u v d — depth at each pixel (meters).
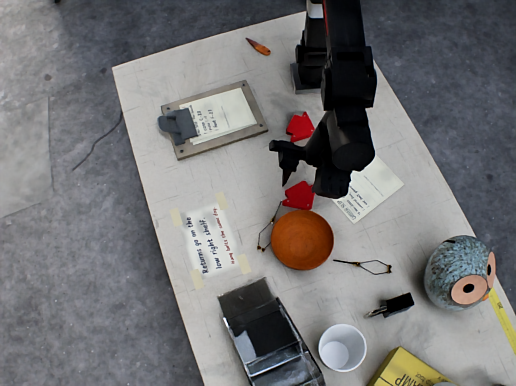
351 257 0.968
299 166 1.058
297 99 1.135
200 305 0.930
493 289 0.930
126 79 1.170
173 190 1.037
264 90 1.147
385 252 0.971
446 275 0.805
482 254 0.797
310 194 1.015
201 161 1.067
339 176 0.744
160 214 1.013
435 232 0.987
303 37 1.027
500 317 0.904
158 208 1.019
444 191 1.028
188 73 1.174
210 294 0.939
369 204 1.015
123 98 1.145
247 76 1.166
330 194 0.738
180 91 1.150
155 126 1.108
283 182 0.862
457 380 0.855
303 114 1.101
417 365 0.806
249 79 1.162
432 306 0.920
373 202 1.017
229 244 0.983
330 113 0.738
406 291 0.935
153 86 1.159
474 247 0.803
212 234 0.993
